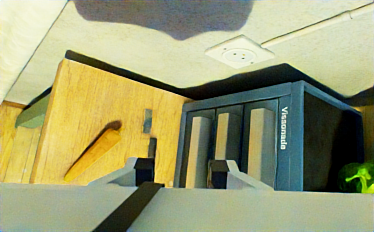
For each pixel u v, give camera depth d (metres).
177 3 0.339
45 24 0.372
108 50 0.505
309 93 0.440
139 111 0.565
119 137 0.499
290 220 0.084
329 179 0.447
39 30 0.389
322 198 0.097
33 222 0.079
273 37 0.394
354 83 0.531
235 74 0.553
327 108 0.474
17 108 1.178
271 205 0.092
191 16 0.364
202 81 0.618
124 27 0.414
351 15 0.313
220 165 0.141
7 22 0.404
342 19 0.321
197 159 0.503
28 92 0.929
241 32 0.390
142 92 0.575
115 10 0.370
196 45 0.446
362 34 0.362
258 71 0.525
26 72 0.701
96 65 0.592
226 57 0.457
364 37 0.368
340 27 0.352
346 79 0.516
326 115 0.468
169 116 0.612
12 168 1.016
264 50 0.422
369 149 0.540
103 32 0.437
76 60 0.575
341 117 0.507
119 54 0.518
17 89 0.903
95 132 0.501
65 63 0.482
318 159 0.432
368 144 0.543
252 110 0.424
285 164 0.395
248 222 0.083
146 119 0.566
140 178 0.135
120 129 0.512
